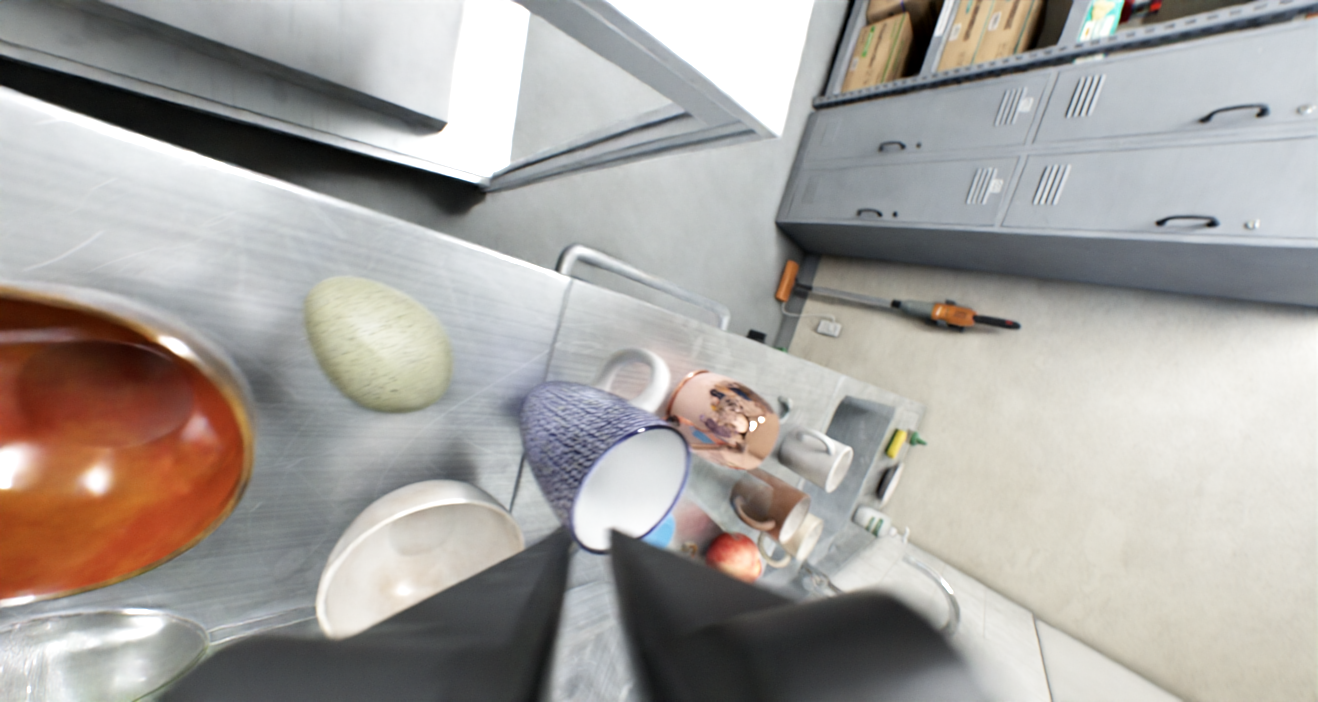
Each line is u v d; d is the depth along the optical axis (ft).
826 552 3.802
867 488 4.179
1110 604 3.521
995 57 3.963
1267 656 2.765
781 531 1.516
